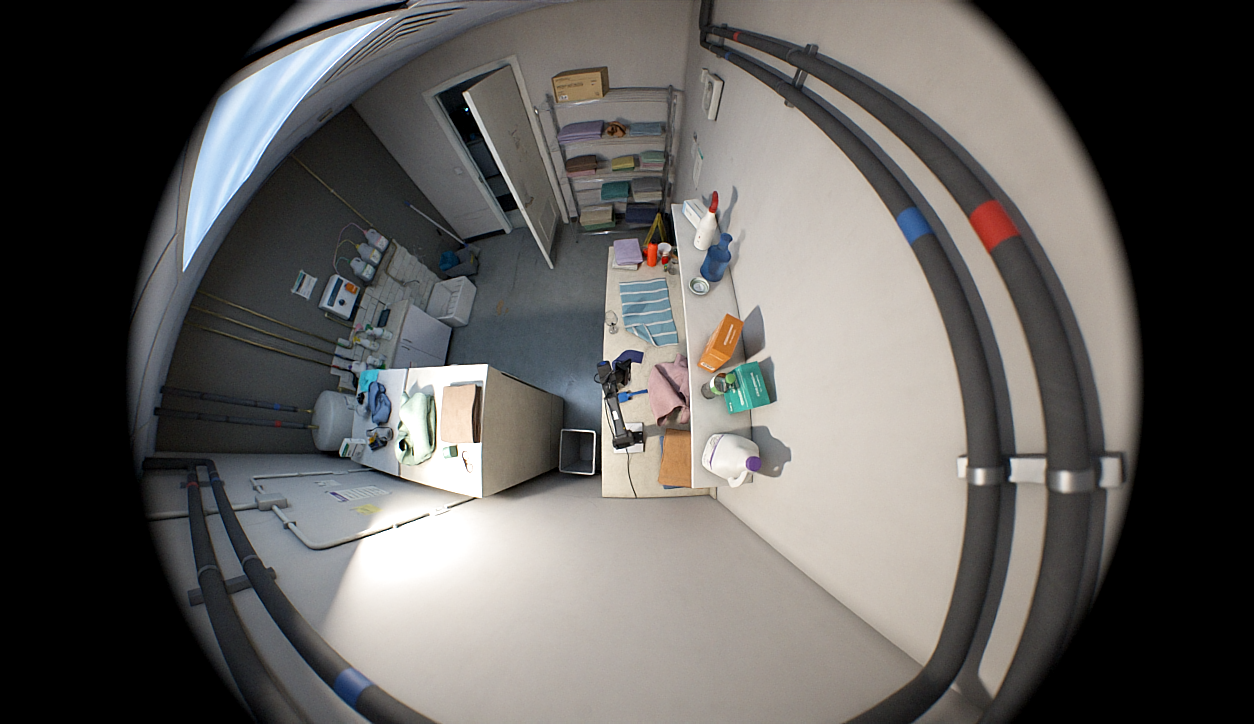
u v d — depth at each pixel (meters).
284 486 0.359
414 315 1.844
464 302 2.475
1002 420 0.085
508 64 0.793
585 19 0.559
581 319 2.560
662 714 0.141
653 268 1.663
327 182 0.659
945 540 0.128
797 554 0.476
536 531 0.790
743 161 0.676
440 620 0.245
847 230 0.323
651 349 1.529
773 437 0.704
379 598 0.220
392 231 1.567
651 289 1.619
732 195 0.854
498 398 1.170
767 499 0.698
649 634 0.313
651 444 1.406
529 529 0.799
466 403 0.963
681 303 1.597
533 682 0.178
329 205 0.768
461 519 0.758
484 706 0.115
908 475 0.221
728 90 0.578
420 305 2.243
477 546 0.584
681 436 1.298
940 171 0.086
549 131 1.540
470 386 0.990
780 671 0.176
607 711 0.146
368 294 1.457
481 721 0.092
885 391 0.288
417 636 0.185
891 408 0.273
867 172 0.192
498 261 2.797
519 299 2.643
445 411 0.957
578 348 2.490
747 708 0.129
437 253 2.380
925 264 0.154
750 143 0.585
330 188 0.703
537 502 1.158
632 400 1.463
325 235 0.834
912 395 0.230
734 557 0.590
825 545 0.383
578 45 0.758
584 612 0.374
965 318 0.115
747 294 0.873
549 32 0.616
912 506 0.200
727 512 1.003
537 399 1.707
